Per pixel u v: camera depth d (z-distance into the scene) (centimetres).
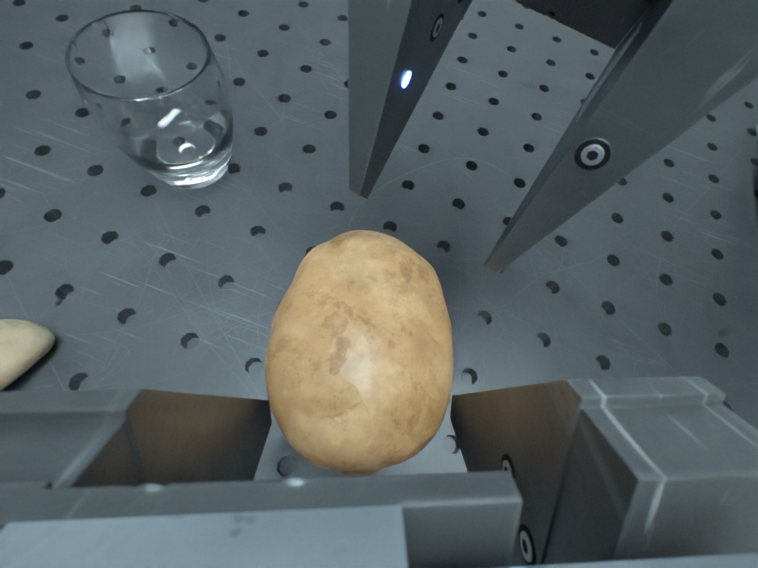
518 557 8.7
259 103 38.1
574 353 30.8
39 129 33.8
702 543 5.5
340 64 41.9
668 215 38.3
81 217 30.7
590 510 6.0
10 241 29.2
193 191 32.9
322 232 32.7
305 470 25.0
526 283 33.0
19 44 37.7
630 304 33.3
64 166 32.5
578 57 47.6
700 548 5.6
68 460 5.0
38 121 34.1
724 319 33.8
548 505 7.3
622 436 5.7
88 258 29.3
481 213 35.6
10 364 23.2
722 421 6.0
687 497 5.1
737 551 5.6
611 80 9.5
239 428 11.0
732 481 5.1
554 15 13.7
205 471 8.6
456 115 40.7
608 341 31.6
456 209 35.5
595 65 47.4
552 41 48.4
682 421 6.0
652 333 32.4
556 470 7.0
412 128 39.2
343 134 37.7
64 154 33.0
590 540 6.0
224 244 31.2
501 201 36.5
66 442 5.3
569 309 32.4
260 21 43.4
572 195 10.7
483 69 44.5
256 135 36.4
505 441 9.5
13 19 39.0
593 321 32.2
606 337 31.7
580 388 6.4
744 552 5.7
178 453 7.4
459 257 33.3
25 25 38.8
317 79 40.5
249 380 27.0
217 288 29.5
